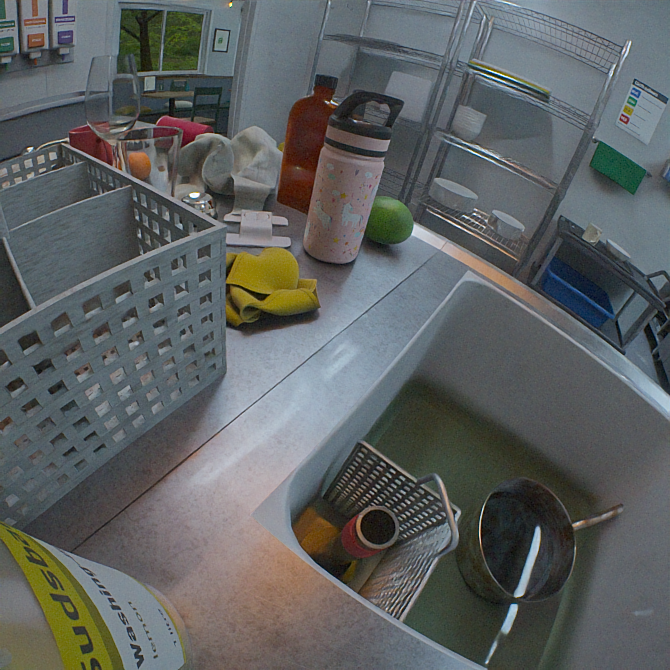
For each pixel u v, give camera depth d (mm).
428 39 1368
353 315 333
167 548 153
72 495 155
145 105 3439
